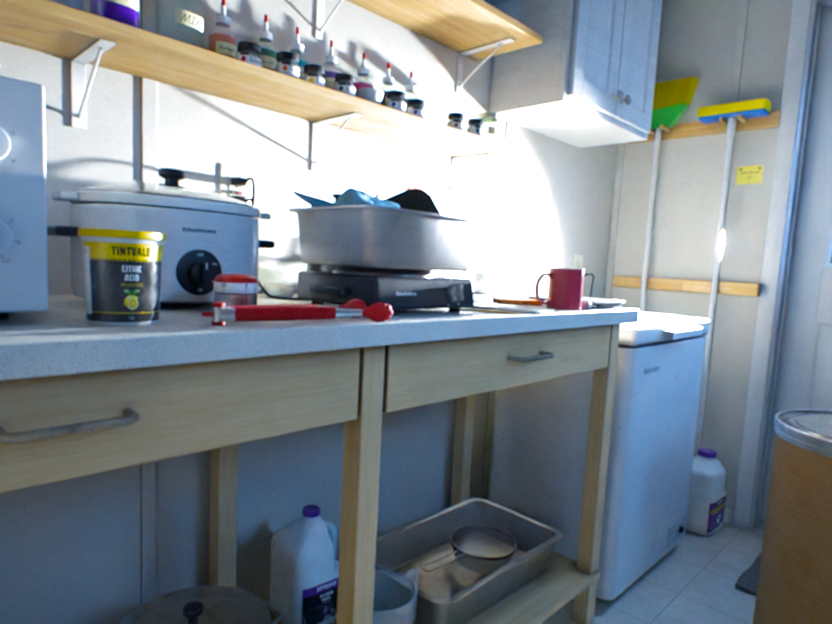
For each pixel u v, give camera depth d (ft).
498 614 4.462
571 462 5.580
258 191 4.365
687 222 7.782
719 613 5.518
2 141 1.929
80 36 3.008
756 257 7.211
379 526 5.723
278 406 2.557
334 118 4.435
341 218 3.157
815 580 4.112
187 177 3.967
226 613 3.271
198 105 3.966
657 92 7.799
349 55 4.827
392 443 5.724
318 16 4.555
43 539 3.576
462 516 5.686
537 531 5.356
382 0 4.701
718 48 7.424
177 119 3.875
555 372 4.275
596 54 5.825
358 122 4.579
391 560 4.996
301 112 4.355
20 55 3.221
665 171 7.962
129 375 2.083
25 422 1.866
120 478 3.870
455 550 5.054
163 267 2.794
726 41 7.355
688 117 7.719
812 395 7.132
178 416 2.232
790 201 6.987
